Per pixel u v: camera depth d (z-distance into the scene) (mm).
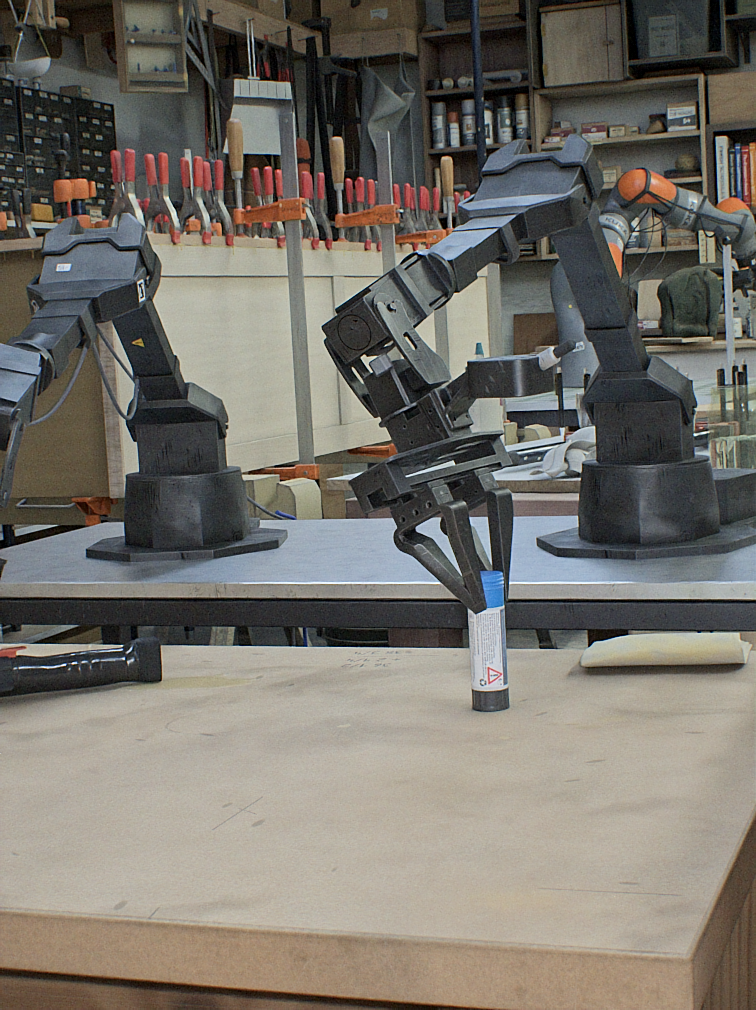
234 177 3519
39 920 831
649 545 1618
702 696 1205
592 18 7278
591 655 1293
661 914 778
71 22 6632
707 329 6644
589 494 1665
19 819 992
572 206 1412
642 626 1471
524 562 1618
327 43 7432
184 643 5596
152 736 1179
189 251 3300
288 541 1876
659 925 764
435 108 7640
